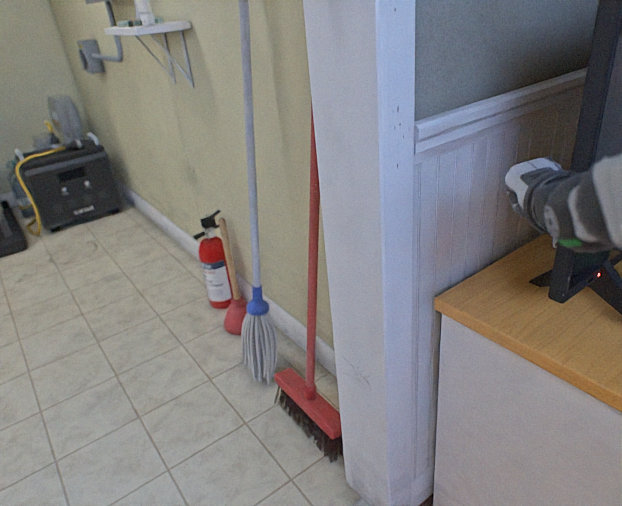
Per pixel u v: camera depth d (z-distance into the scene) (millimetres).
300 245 1391
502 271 854
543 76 830
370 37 585
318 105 719
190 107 1694
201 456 1262
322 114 719
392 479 977
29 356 1703
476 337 773
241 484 1178
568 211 398
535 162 553
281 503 1125
